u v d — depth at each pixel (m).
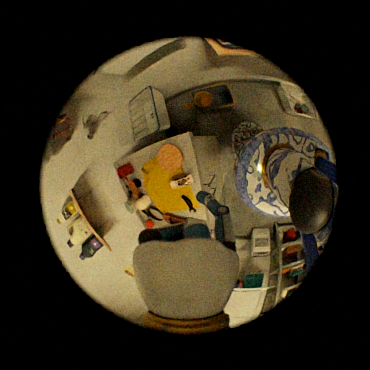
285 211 0.242
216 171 0.898
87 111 0.302
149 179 0.592
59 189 0.213
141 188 0.683
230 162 1.190
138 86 0.518
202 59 0.284
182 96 0.981
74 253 0.202
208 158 0.684
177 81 0.633
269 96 0.519
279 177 0.152
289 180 0.125
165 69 0.383
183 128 1.123
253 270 0.920
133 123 0.778
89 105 0.289
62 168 0.233
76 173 0.360
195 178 0.459
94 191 0.511
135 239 0.816
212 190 0.752
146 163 0.542
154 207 0.700
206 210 0.535
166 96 0.947
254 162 0.243
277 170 0.155
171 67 0.371
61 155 0.205
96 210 0.512
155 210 0.733
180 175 0.484
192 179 0.456
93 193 0.502
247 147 0.242
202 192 0.157
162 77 0.500
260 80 0.413
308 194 0.059
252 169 0.254
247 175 0.270
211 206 0.129
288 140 0.156
